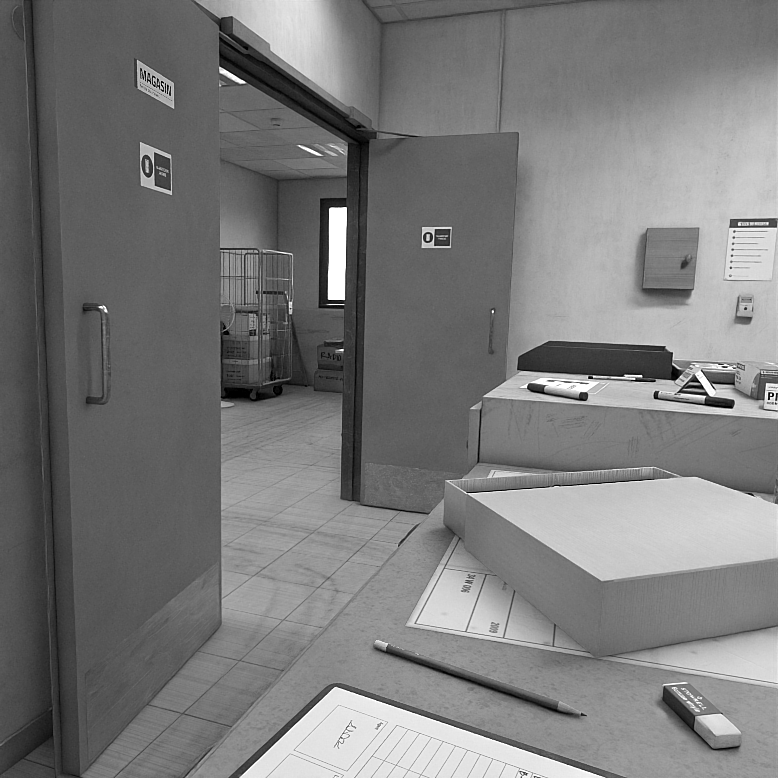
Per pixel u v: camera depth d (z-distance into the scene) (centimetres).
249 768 40.3
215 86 213.2
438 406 363.5
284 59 271.5
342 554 312.1
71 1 145.2
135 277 175.0
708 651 56.7
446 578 70.0
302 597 266.2
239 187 792.6
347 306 381.4
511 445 119.5
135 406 178.3
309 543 324.7
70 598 157.6
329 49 310.0
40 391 149.7
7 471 160.6
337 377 840.1
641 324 344.2
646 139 333.3
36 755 171.6
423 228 354.5
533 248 357.4
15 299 159.3
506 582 69.0
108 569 170.3
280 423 628.5
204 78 205.8
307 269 878.5
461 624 60.1
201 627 224.4
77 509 156.7
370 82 360.3
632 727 46.2
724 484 108.7
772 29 310.6
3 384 157.8
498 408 119.4
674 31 323.7
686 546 62.5
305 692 49.1
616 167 339.3
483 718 46.7
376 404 375.2
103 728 171.8
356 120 331.2
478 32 353.6
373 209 362.4
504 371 349.4
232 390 808.3
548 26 342.0
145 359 181.8
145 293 180.0
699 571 57.4
